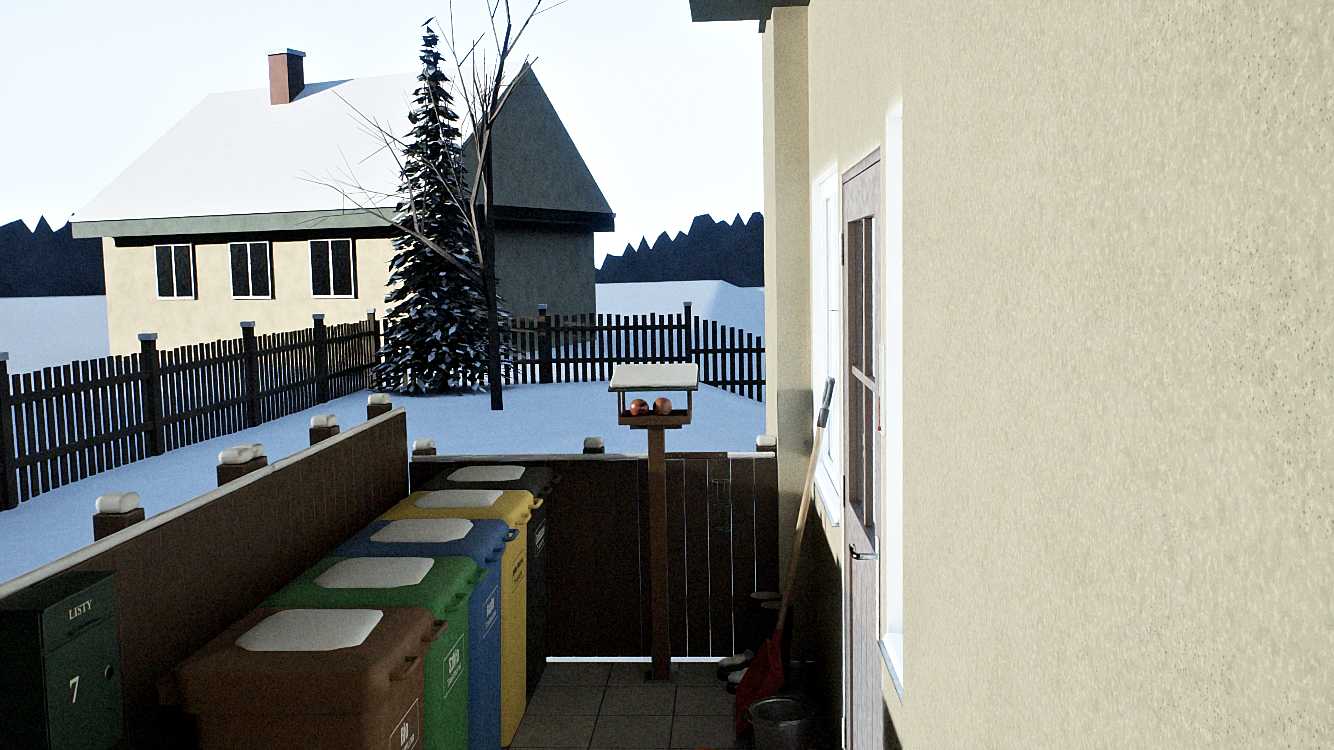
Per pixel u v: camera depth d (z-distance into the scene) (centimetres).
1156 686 54.9
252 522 336.8
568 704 455.8
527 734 427.5
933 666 116.2
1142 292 56.0
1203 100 48.5
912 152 124.3
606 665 499.1
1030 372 77.0
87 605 231.5
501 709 408.6
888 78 244.2
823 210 460.9
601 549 499.5
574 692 468.5
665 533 473.1
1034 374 76.0
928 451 117.2
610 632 502.9
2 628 216.5
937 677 114.0
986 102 88.8
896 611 258.9
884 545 262.1
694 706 451.1
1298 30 40.4
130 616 267.8
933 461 114.4
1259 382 43.8
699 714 443.0
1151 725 55.7
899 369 253.5
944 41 105.3
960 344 100.2
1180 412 51.5
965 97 96.5
